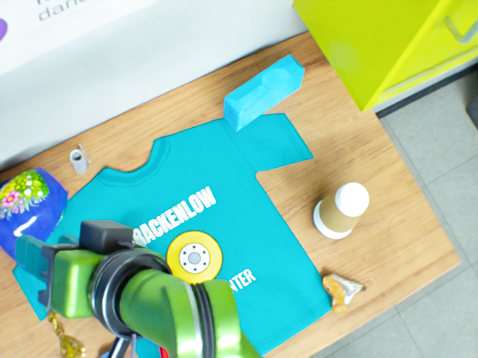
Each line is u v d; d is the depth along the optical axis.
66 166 0.969
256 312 0.939
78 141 0.982
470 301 1.961
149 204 0.965
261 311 0.940
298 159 1.012
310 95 1.047
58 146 0.976
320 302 0.953
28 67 0.733
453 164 2.084
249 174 0.995
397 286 0.976
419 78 0.933
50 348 0.892
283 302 0.943
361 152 1.030
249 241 0.967
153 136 0.998
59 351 0.893
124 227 0.512
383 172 1.025
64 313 0.474
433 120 2.120
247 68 1.048
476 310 1.955
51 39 0.699
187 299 0.416
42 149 0.968
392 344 1.897
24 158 0.961
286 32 1.048
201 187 0.982
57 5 0.646
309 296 0.954
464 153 2.100
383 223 1.001
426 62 0.891
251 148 1.006
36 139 0.924
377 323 1.910
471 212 2.045
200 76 1.037
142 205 0.963
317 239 0.982
